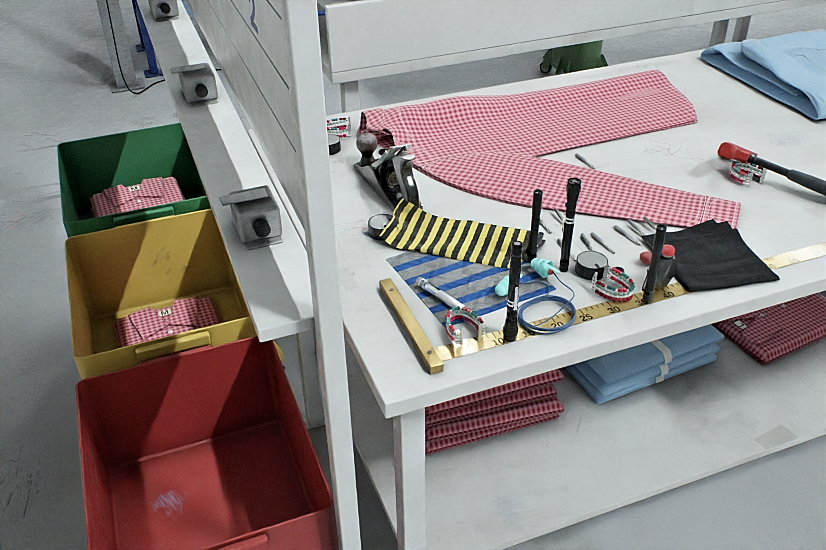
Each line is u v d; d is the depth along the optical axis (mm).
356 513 1210
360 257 1387
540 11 2095
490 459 1797
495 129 1749
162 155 2347
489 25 2063
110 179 2330
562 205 1501
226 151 1363
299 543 1256
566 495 1716
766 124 1771
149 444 1612
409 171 1456
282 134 1004
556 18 2124
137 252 1929
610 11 2172
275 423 1697
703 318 1263
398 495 1350
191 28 1842
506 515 1677
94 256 1894
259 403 1658
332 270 941
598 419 1889
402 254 1391
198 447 1647
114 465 1608
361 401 1946
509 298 1163
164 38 1793
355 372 2027
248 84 1173
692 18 2284
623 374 1897
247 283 1066
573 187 1244
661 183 1574
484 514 1680
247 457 1625
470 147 1685
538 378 1804
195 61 1683
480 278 1333
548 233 1439
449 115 1766
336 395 1057
